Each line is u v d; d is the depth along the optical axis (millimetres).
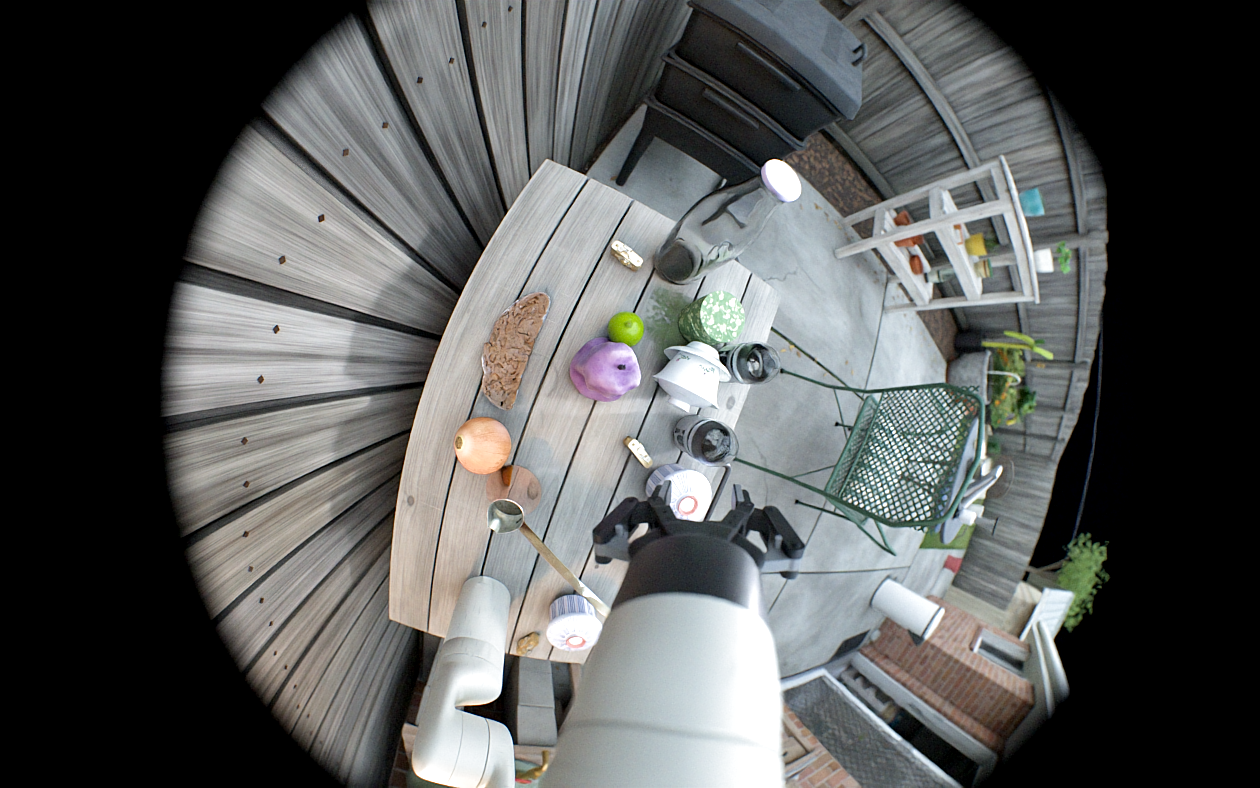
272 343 120
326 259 154
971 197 1001
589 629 386
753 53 303
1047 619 2163
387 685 426
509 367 377
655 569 110
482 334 370
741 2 216
